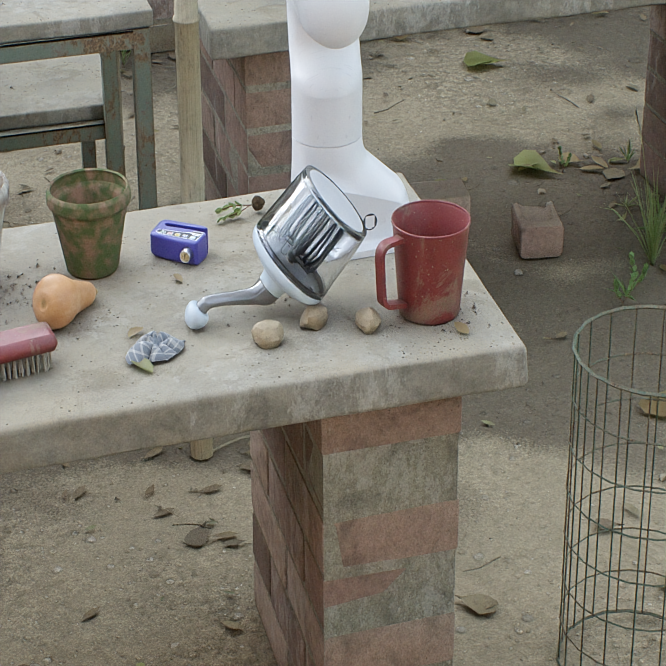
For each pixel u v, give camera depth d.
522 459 3.565
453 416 2.572
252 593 3.223
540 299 4.119
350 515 2.594
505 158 4.781
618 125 4.948
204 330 2.554
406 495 2.605
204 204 2.907
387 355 2.481
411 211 2.577
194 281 2.681
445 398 2.502
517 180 4.659
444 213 2.578
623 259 4.272
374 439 2.554
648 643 3.077
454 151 4.828
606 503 3.428
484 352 2.486
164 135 4.981
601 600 3.181
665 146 4.489
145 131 3.384
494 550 3.314
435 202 2.579
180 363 2.477
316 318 2.534
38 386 2.436
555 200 4.555
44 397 2.411
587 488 3.473
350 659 2.690
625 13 5.693
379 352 2.488
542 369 3.862
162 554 3.328
